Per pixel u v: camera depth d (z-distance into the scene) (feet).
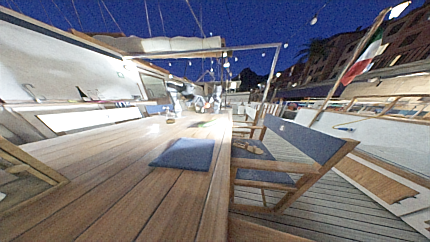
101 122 2.432
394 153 2.171
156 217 0.472
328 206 1.989
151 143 1.234
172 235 0.411
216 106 3.691
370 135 3.217
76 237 0.403
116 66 6.120
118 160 0.892
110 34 7.658
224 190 0.615
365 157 2.185
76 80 4.634
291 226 1.664
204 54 7.104
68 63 4.363
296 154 3.875
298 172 1.038
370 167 2.111
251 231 0.559
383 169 1.935
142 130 1.717
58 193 0.580
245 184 1.377
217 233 0.418
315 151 1.081
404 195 1.676
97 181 0.667
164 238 0.402
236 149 2.290
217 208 0.513
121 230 0.424
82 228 0.428
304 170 1.052
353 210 1.924
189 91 1.835
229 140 1.358
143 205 0.523
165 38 6.934
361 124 3.467
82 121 2.124
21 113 2.788
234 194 2.206
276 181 1.411
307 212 1.876
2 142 0.444
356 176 2.312
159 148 1.116
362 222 1.736
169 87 2.390
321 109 4.901
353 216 1.824
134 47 7.577
